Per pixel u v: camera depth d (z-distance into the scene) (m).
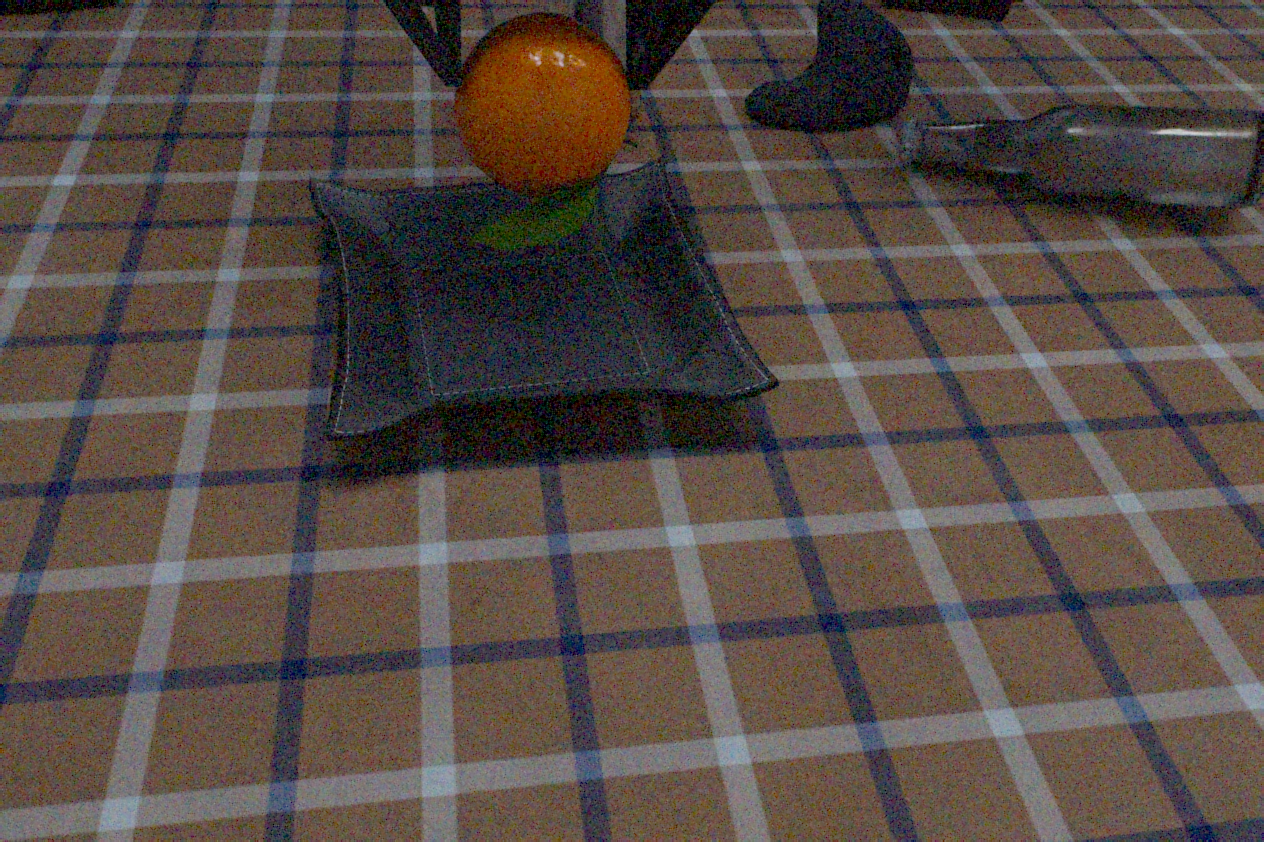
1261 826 0.371
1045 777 0.380
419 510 0.455
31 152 0.645
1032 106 0.771
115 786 0.358
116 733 0.372
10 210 0.599
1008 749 0.388
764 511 0.466
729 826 0.360
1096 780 0.381
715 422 0.506
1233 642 0.429
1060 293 0.601
